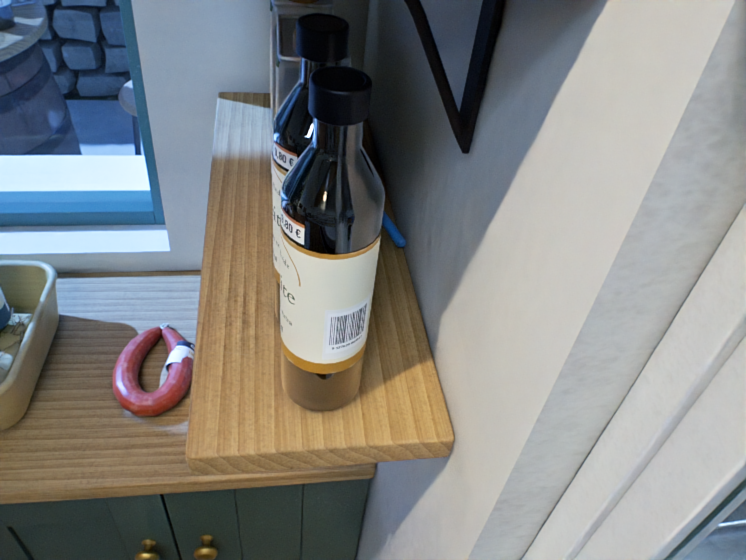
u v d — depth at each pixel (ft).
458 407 1.511
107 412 2.731
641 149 0.747
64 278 3.312
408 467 2.080
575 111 0.905
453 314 1.534
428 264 1.759
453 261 1.523
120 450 2.601
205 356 1.618
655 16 0.709
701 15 0.633
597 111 0.845
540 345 1.045
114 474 2.518
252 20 2.587
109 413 2.728
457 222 1.483
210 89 2.770
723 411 0.841
